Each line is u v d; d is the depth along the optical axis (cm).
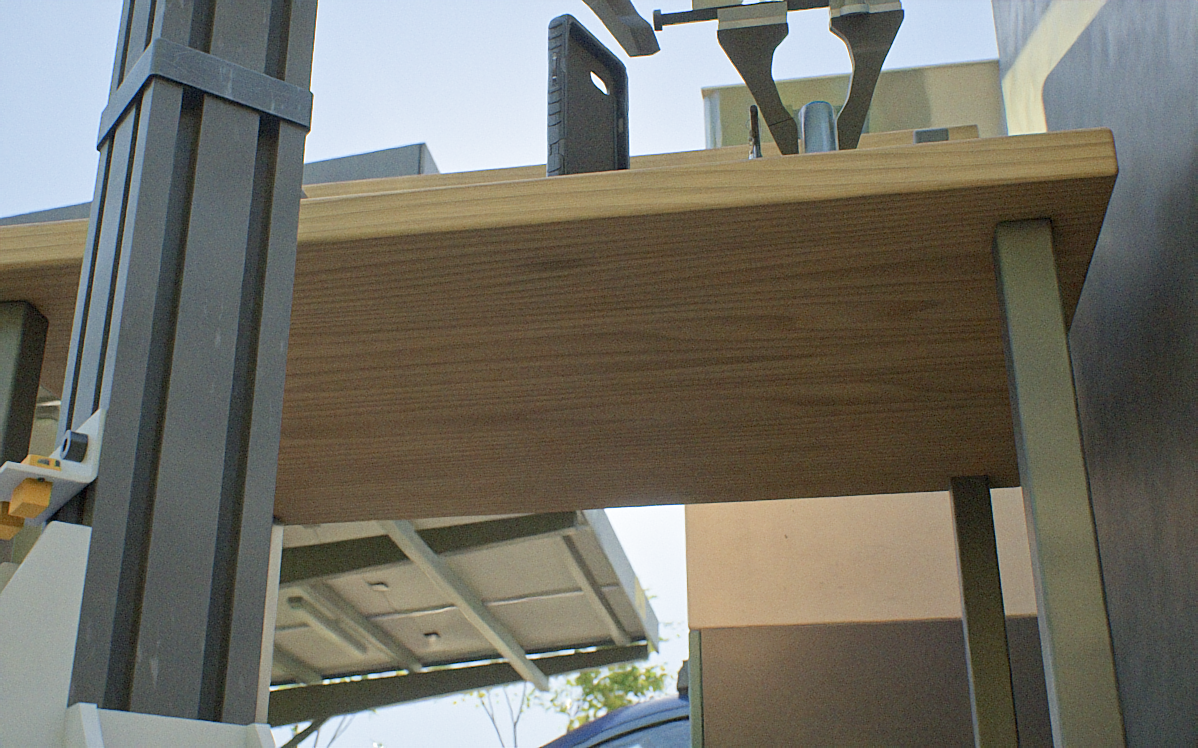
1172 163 77.7
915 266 85.7
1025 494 75.9
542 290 88.8
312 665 1029.5
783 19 85.3
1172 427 81.6
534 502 125.0
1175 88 76.1
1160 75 79.0
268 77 55.9
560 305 90.6
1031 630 148.8
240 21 56.3
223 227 52.9
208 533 48.7
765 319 92.3
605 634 1016.2
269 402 51.6
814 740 148.3
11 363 88.4
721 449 113.2
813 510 157.7
